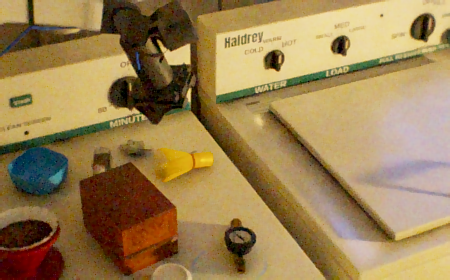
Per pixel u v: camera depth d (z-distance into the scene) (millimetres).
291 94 1838
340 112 1742
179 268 1332
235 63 1762
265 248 1418
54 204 1508
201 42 1784
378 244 1429
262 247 1420
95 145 1665
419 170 1576
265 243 1428
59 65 1588
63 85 1608
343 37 1844
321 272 1500
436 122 1716
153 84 1374
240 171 1751
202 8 1928
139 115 1725
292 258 1398
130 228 1307
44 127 1640
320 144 1644
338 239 1439
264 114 1769
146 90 1374
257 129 1721
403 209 1478
